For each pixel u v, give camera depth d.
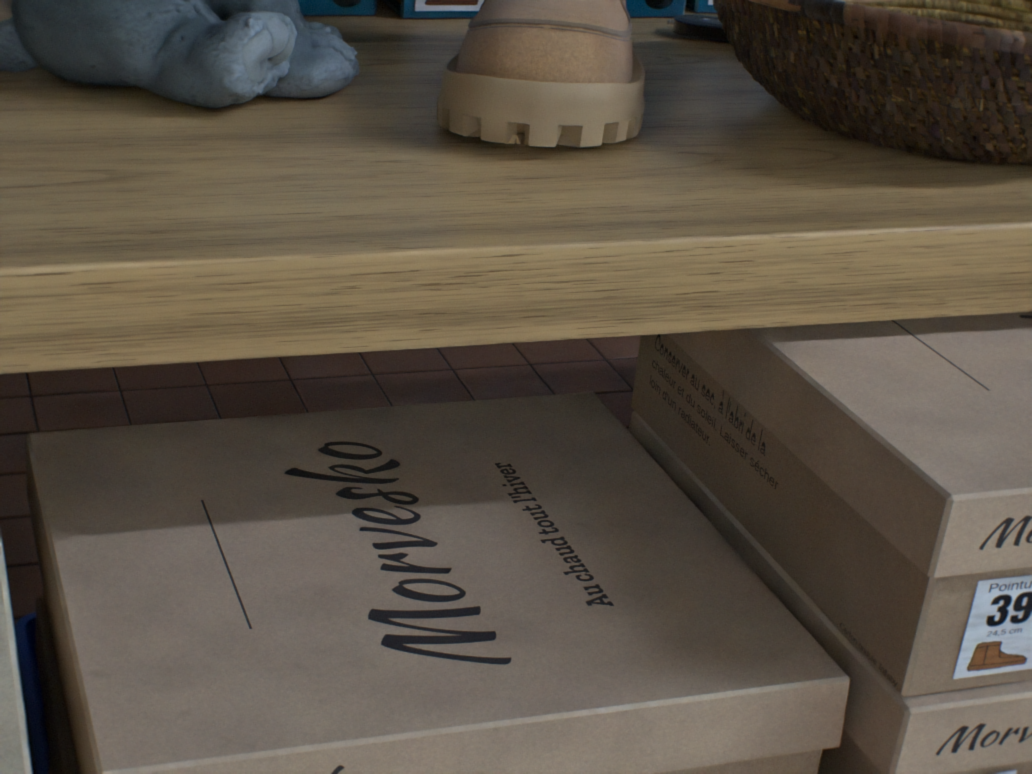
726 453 0.927
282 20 0.940
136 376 2.354
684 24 1.178
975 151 0.933
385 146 0.916
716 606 0.846
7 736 0.697
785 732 0.800
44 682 0.977
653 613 0.838
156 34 0.930
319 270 0.767
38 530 0.916
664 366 0.992
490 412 1.030
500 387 2.395
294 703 0.753
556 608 0.837
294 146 0.906
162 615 0.809
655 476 0.968
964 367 0.853
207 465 0.948
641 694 0.774
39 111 0.935
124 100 0.965
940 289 0.869
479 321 0.804
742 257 0.827
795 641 0.822
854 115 0.944
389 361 2.451
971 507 0.730
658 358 0.999
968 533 0.737
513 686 0.774
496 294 0.799
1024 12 1.118
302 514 0.906
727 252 0.823
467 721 0.748
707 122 0.997
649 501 0.941
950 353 0.868
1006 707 0.793
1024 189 0.916
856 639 0.817
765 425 0.869
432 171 0.882
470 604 0.836
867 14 0.867
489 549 0.885
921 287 0.866
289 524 0.896
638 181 0.888
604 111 0.904
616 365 2.487
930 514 0.739
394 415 1.019
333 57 0.975
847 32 0.884
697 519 0.925
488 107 0.896
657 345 0.999
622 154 0.929
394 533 0.894
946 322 0.907
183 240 0.769
